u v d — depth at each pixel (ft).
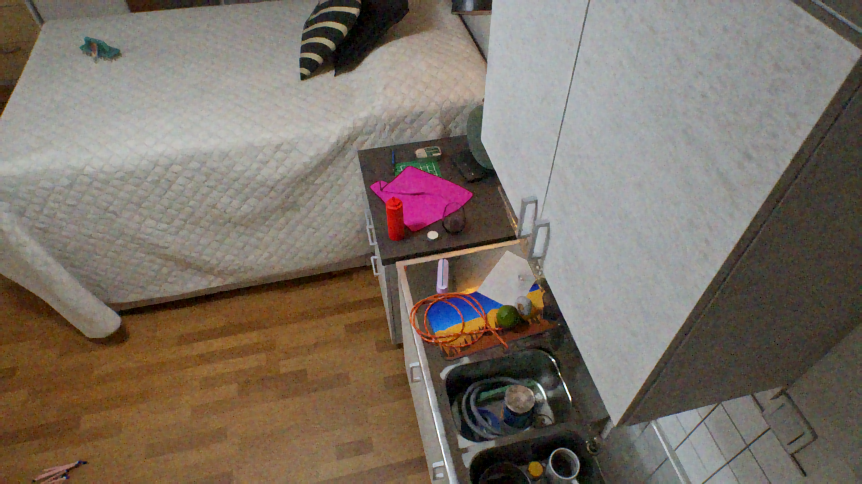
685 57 1.876
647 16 2.046
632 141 2.301
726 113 1.730
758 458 3.564
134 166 6.601
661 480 4.466
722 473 3.979
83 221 7.003
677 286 2.164
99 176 6.569
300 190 7.507
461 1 4.272
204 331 8.666
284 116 7.088
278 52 8.063
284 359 8.367
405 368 8.308
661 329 2.337
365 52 7.769
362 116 6.945
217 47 8.149
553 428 4.739
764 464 3.517
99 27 8.382
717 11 1.691
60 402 7.835
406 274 5.831
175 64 7.814
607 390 2.995
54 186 6.516
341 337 8.646
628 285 2.554
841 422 2.900
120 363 8.264
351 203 7.908
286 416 7.767
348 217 8.085
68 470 7.198
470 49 7.544
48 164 6.350
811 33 1.385
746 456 3.679
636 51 2.156
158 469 7.246
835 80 1.343
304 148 6.997
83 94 7.235
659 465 4.547
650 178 2.217
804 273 2.082
